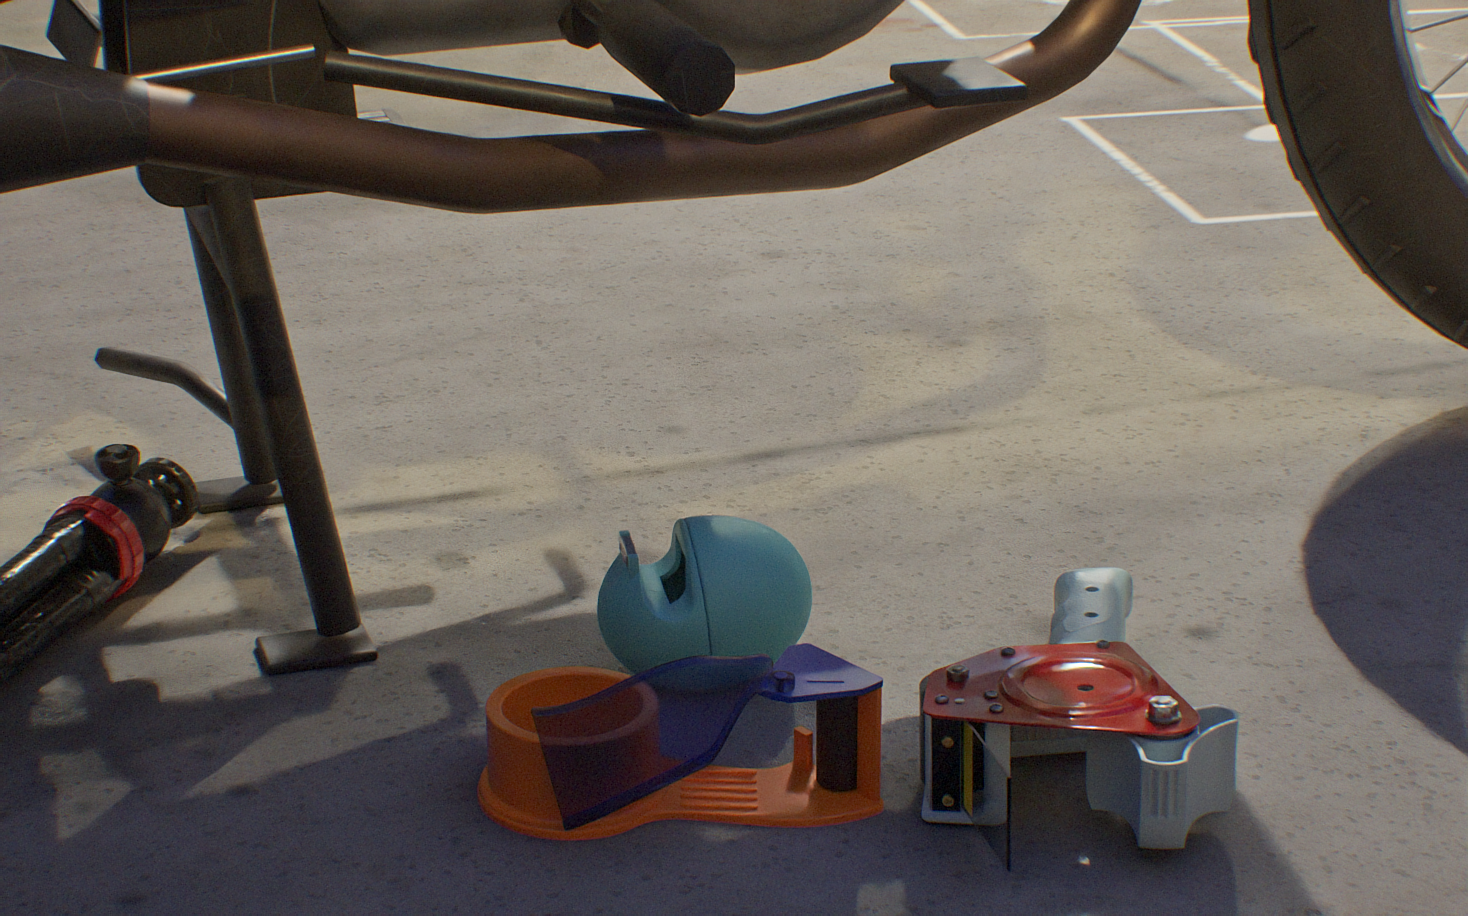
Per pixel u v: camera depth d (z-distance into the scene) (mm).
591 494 1589
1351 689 1360
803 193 2114
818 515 1560
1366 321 1848
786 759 1301
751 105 2344
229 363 1535
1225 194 2109
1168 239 2009
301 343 1820
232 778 1285
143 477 1513
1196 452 1640
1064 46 1443
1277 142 2240
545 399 1725
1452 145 1618
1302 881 1194
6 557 1512
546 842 1232
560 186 1292
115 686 1370
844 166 1385
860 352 1797
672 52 1180
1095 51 1450
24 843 1229
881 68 2454
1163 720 1204
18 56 1165
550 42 2548
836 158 1381
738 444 1656
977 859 1216
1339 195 1597
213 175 1345
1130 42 2540
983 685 1248
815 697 1223
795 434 1670
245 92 1335
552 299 1896
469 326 1847
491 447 1654
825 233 2024
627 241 2010
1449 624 1425
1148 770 1183
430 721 1337
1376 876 1197
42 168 1169
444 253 1988
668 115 1270
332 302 1894
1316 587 1468
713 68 1183
